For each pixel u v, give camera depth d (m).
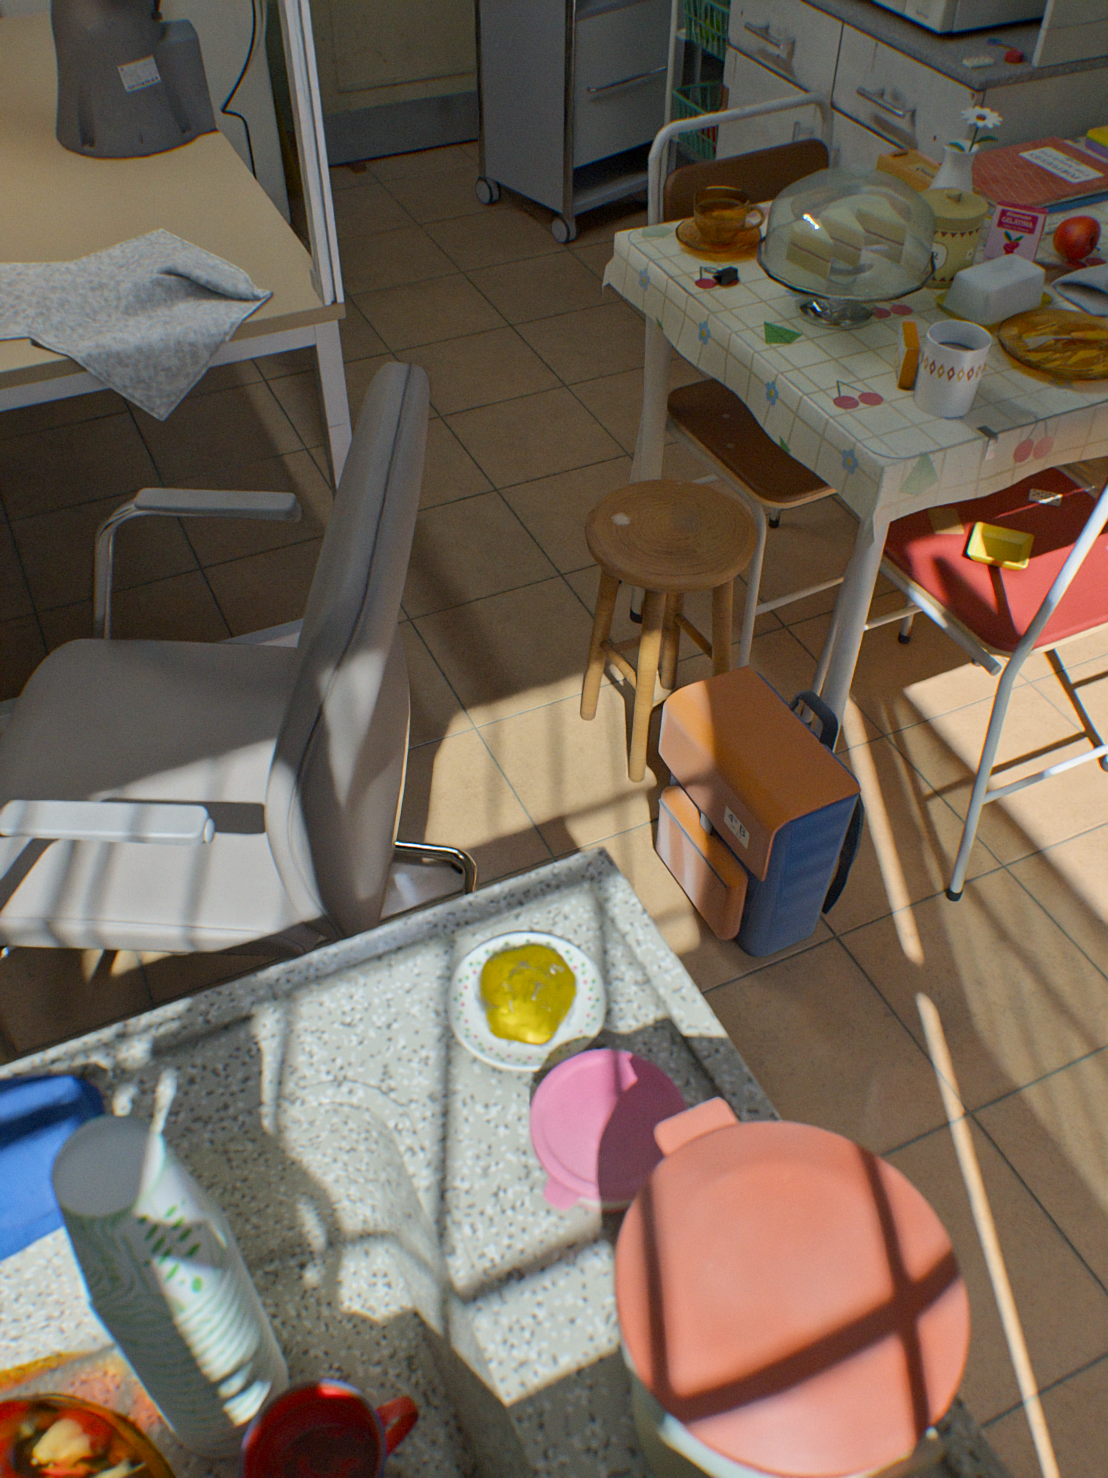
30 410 3.018
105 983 1.916
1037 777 1.945
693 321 1.845
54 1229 0.761
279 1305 0.890
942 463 1.581
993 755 1.849
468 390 3.097
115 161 2.098
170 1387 0.727
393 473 1.255
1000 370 1.704
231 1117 0.816
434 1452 0.827
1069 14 2.121
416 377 1.384
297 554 2.643
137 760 1.592
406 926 0.908
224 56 3.151
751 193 2.088
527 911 0.931
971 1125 1.768
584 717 2.307
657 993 0.878
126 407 3.031
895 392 1.663
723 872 1.842
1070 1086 1.811
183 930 1.433
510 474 2.851
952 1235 1.660
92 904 1.443
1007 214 1.869
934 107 2.244
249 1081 0.834
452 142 4.121
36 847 1.494
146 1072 0.837
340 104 3.884
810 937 1.986
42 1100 0.793
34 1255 0.791
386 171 3.995
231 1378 0.746
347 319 3.336
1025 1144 1.749
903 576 1.907
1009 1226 1.669
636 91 3.479
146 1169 0.613
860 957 1.960
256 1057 0.846
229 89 3.206
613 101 3.444
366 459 1.276
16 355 1.662
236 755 1.606
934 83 2.226
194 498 1.622
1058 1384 1.536
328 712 1.185
